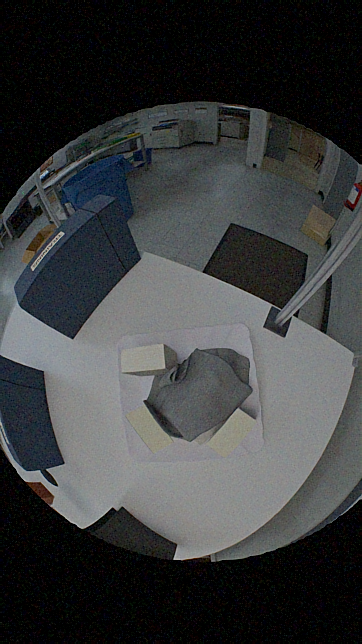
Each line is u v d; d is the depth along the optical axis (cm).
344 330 90.0
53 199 205.6
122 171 105.1
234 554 22.3
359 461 31.0
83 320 45.3
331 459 49.4
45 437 31.1
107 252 39.1
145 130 177.5
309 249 149.3
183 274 50.5
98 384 41.9
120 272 48.0
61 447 35.4
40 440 28.1
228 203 166.7
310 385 41.6
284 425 38.9
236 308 47.5
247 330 43.6
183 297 48.4
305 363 43.3
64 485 29.7
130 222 159.3
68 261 30.3
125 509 29.8
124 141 110.1
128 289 49.4
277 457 36.3
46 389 40.7
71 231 27.1
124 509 29.4
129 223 158.9
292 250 146.7
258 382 42.2
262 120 79.7
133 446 36.1
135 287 49.5
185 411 31.6
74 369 42.8
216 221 156.7
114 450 36.9
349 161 41.9
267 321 45.2
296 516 35.3
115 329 46.1
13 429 18.0
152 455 35.7
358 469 27.8
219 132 239.3
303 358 43.6
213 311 47.3
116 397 41.1
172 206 165.2
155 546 15.9
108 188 108.2
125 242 42.1
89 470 34.0
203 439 34.1
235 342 44.1
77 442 36.6
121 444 37.5
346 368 42.4
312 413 39.4
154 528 27.5
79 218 28.3
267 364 43.4
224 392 35.2
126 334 45.7
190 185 180.0
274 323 45.1
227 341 44.3
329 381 41.6
